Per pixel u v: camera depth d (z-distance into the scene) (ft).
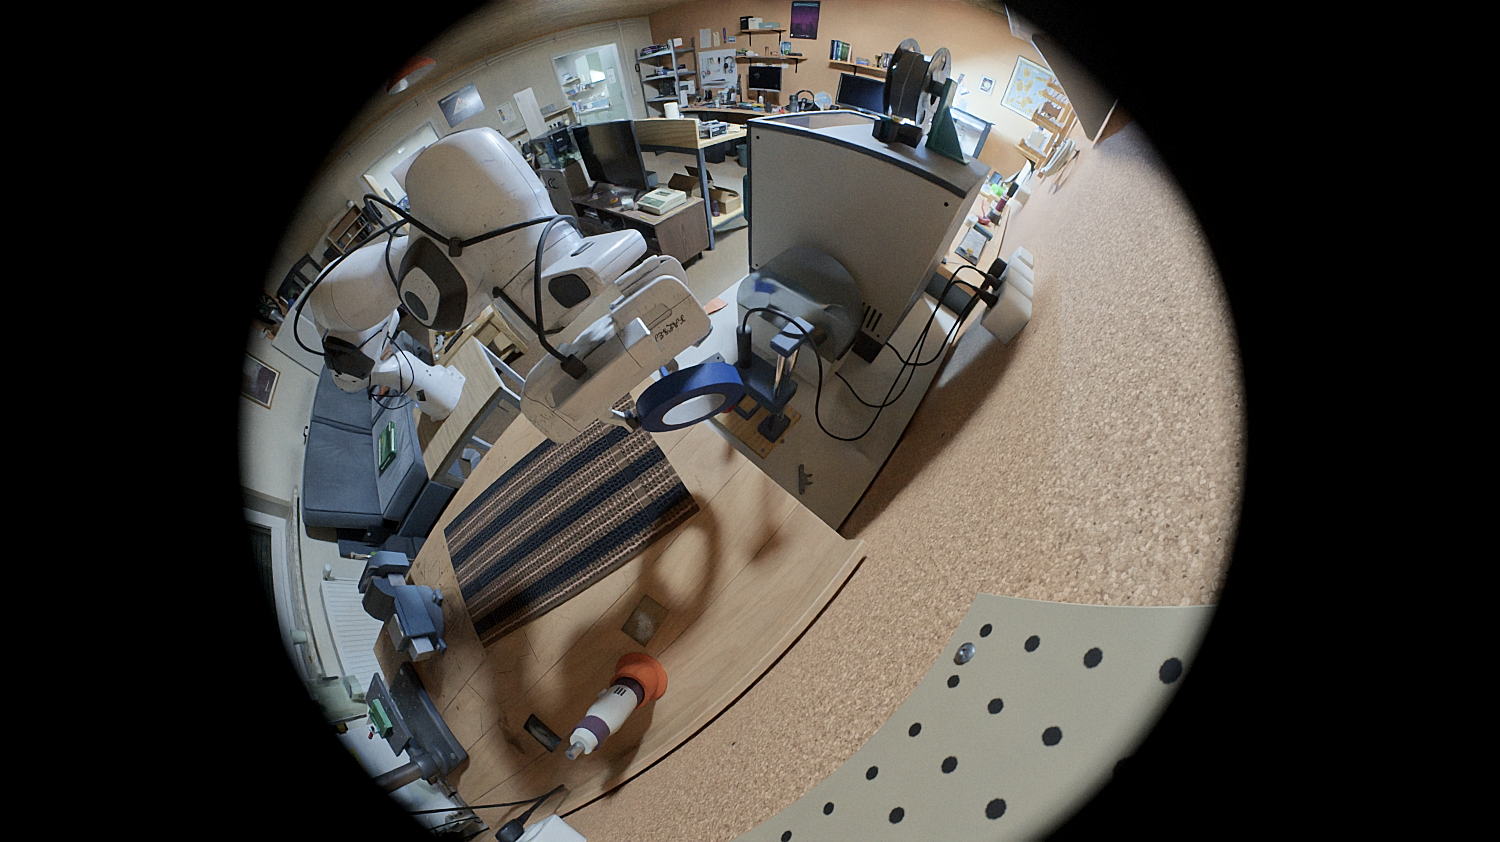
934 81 0.629
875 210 1.151
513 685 0.968
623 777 0.667
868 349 2.025
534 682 0.993
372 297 0.459
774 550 1.272
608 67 6.322
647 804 0.460
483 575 1.190
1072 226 0.601
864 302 1.716
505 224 0.384
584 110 10.191
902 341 2.275
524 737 0.833
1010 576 0.347
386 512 2.804
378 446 3.070
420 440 1.907
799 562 1.248
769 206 1.569
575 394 0.603
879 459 1.910
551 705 0.949
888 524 1.114
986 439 0.760
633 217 4.681
